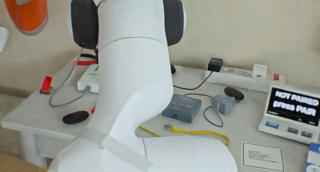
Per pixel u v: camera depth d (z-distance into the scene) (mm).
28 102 1194
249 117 1161
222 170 515
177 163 505
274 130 1078
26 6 1370
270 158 1002
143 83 548
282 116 1118
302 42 1304
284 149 1038
